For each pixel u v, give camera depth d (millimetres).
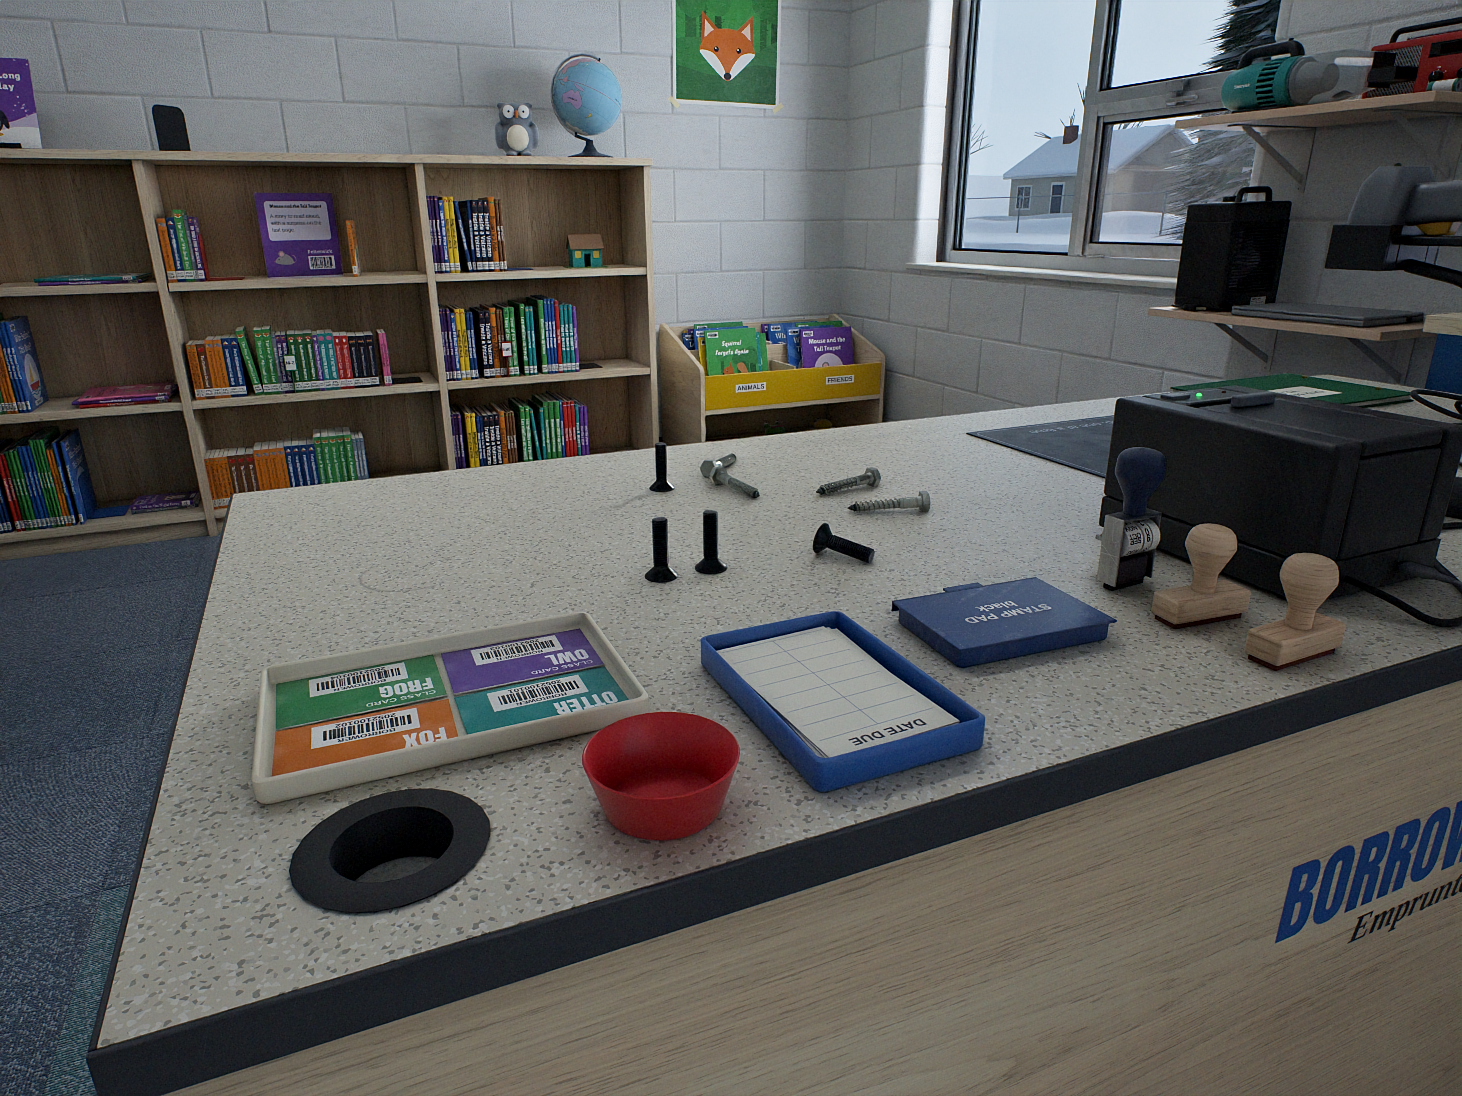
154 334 3097
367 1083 353
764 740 467
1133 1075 581
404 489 906
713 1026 418
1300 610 534
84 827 1610
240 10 2946
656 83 3522
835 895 424
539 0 3277
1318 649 540
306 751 452
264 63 3013
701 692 514
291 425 3351
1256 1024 626
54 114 2841
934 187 3517
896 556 716
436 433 3565
